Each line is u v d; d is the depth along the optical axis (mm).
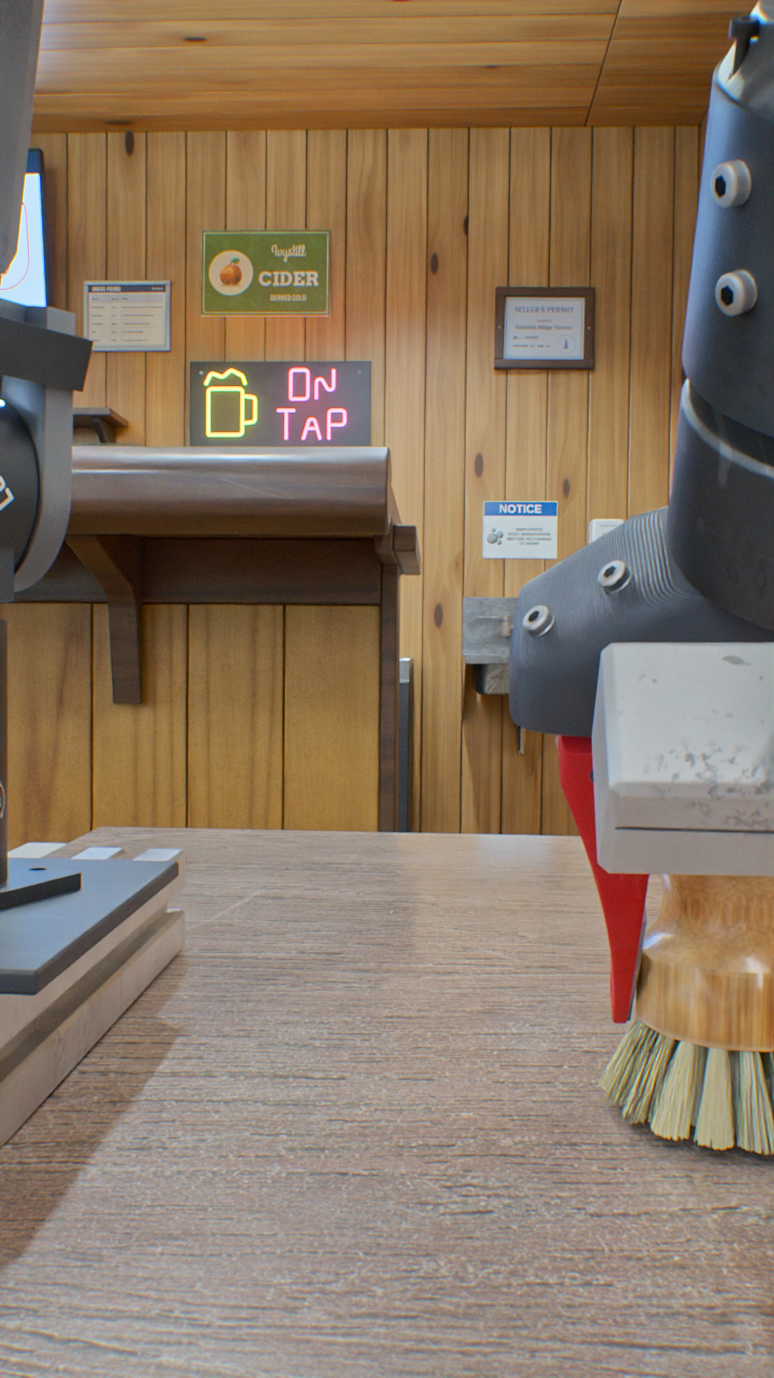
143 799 1603
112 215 4074
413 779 4090
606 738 153
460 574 4057
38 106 3867
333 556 1561
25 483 336
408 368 4041
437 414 4042
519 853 682
